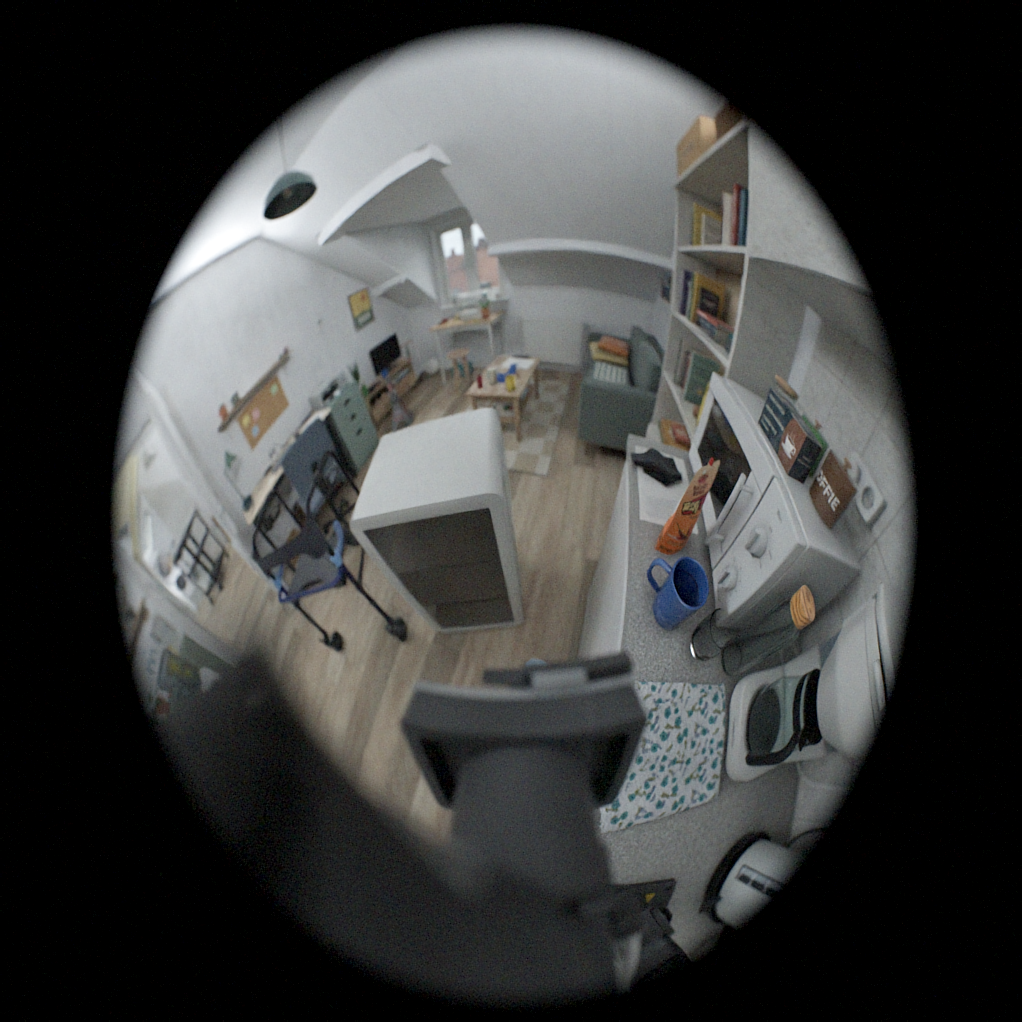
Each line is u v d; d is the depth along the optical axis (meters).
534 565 1.491
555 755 0.064
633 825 0.181
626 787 0.222
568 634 1.238
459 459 0.703
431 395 2.966
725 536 0.349
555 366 2.972
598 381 1.527
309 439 1.120
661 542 0.432
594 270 1.751
